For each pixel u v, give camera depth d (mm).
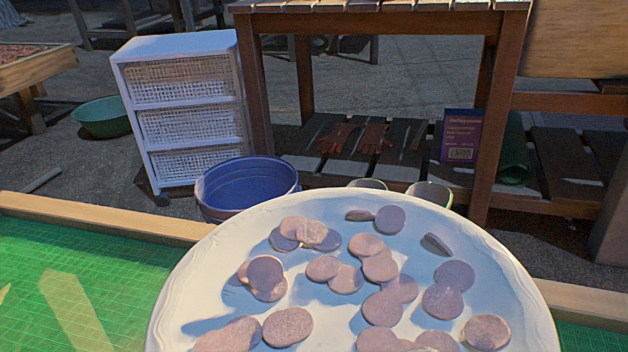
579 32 1126
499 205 1421
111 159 2182
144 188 1911
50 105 2955
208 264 289
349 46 3817
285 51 3820
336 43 3558
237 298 274
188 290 268
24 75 2317
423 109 2478
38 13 6702
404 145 1721
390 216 320
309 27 1296
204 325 252
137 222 526
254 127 1544
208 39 1586
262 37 4358
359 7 1192
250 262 268
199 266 286
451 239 297
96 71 3634
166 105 1561
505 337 222
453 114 1478
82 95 3102
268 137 1570
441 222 309
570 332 371
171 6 3855
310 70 1963
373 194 343
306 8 1240
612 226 1252
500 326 229
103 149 2291
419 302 262
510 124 1602
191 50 1456
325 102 2678
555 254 1383
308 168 1609
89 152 2270
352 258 299
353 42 3938
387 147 1715
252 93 1468
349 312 258
